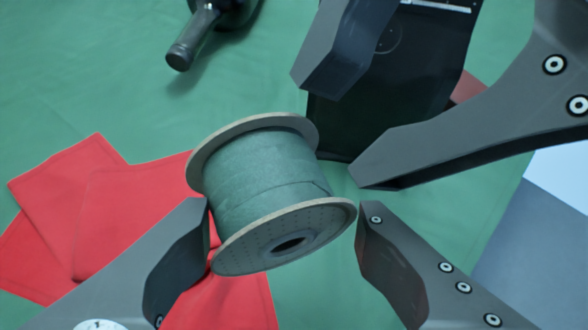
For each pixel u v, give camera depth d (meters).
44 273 0.354
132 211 0.382
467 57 0.536
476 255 0.384
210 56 0.515
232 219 0.152
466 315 0.117
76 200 0.389
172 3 0.570
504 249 1.146
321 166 0.431
